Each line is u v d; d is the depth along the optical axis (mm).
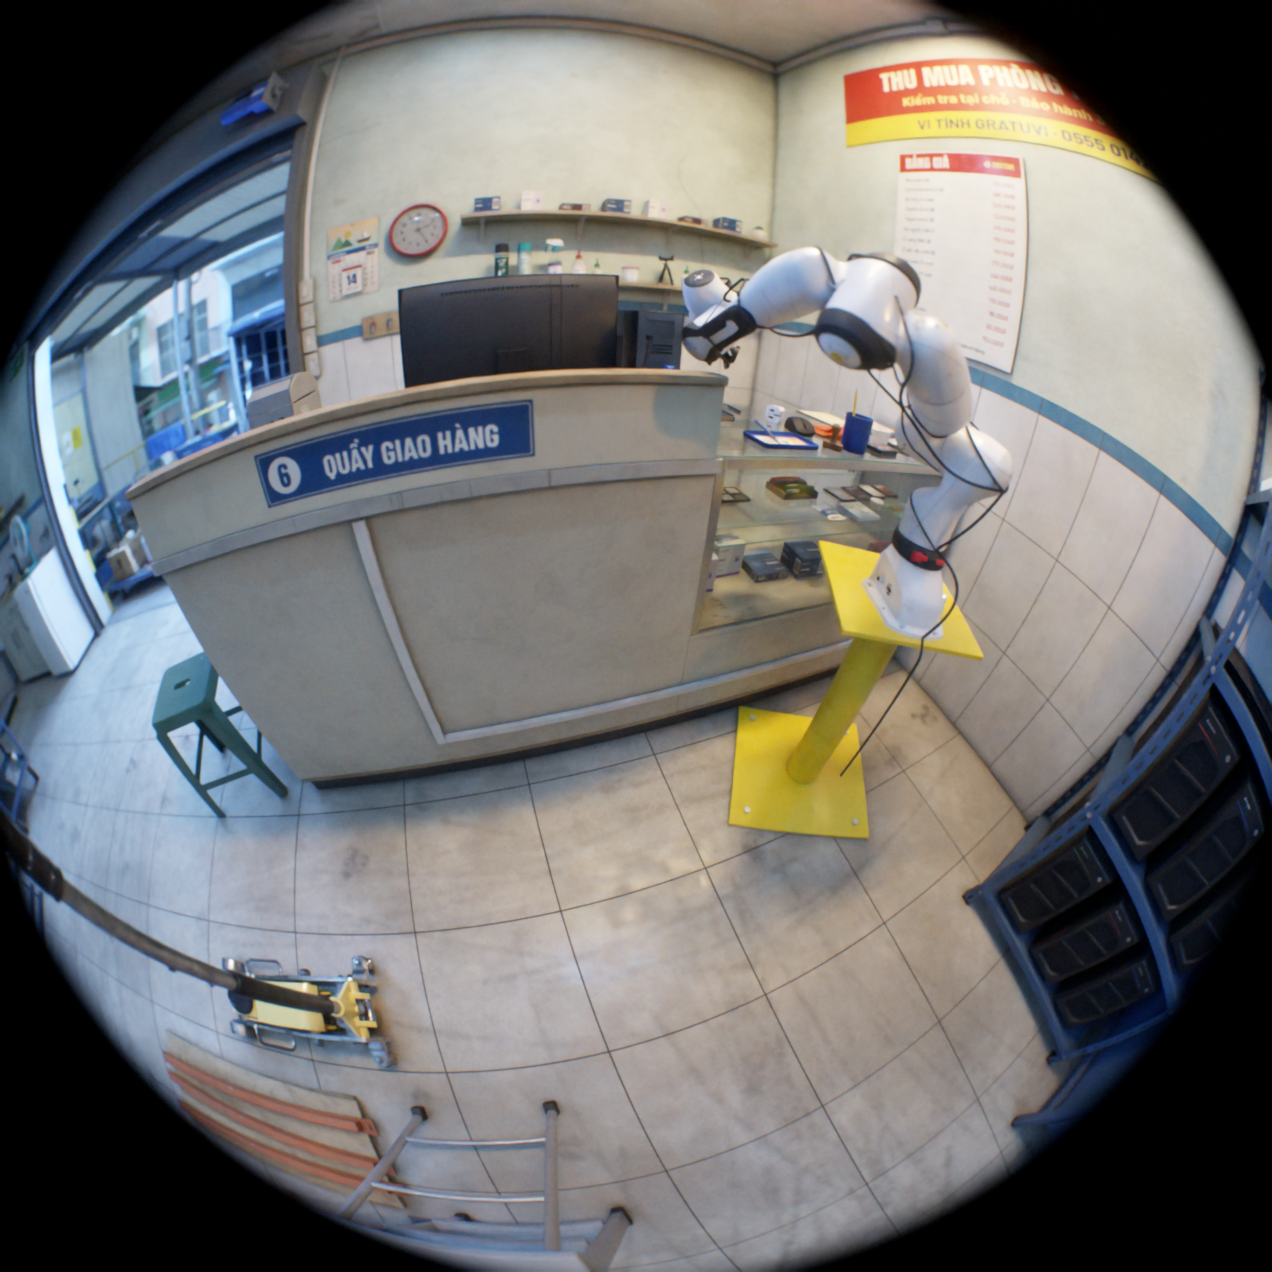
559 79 826
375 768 1047
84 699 896
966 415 472
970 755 1258
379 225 1132
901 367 463
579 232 1485
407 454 603
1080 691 819
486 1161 291
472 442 633
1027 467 923
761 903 923
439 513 704
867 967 736
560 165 1214
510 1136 375
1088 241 310
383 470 602
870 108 657
